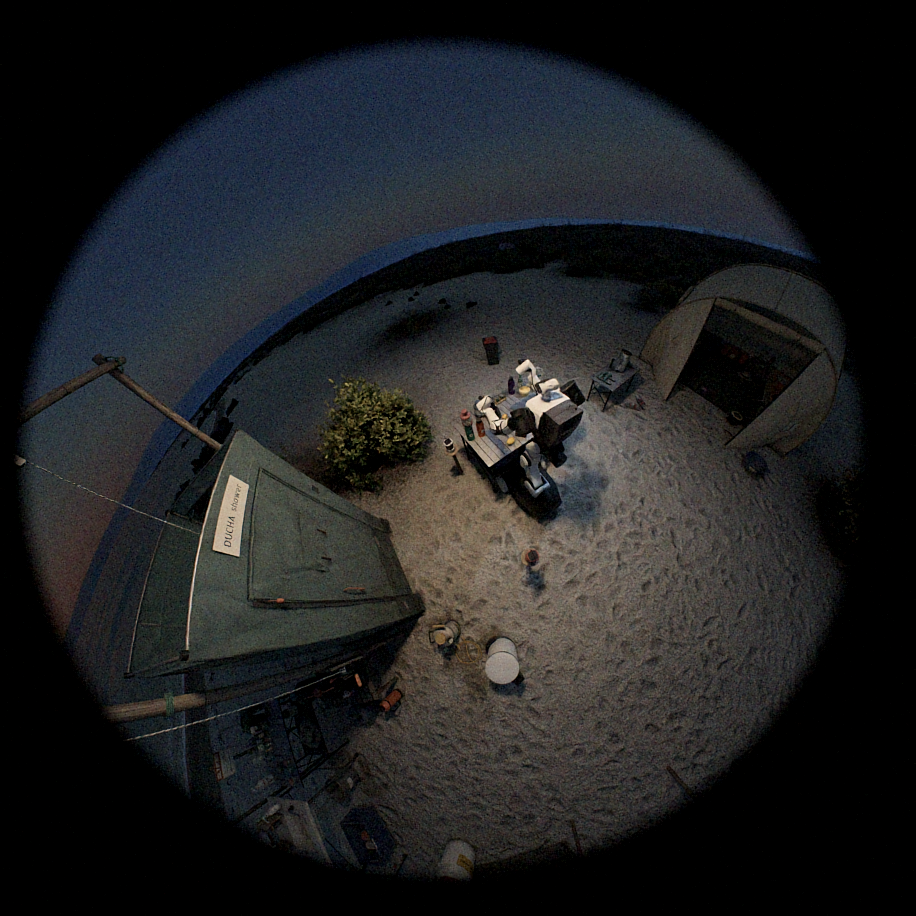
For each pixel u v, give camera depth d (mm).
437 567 2004
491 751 817
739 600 703
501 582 1745
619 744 544
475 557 1957
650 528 1480
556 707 931
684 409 1933
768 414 906
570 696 953
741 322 1497
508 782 596
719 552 1017
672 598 1059
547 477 2019
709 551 1078
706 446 1569
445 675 1350
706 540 1141
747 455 1164
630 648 1000
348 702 1031
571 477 2089
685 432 1782
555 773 557
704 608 860
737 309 879
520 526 1994
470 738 930
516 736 860
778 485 869
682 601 999
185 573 781
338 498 1733
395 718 1145
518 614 1528
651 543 1406
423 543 2196
